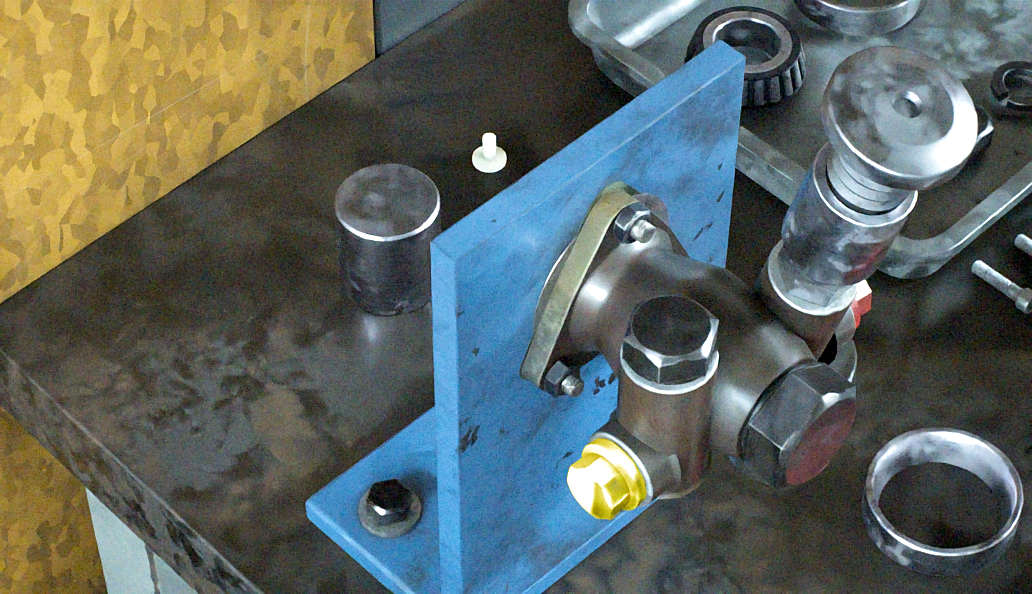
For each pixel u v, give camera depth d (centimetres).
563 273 68.3
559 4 97.7
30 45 81.3
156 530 83.7
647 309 64.3
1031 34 96.6
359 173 86.0
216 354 85.9
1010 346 86.2
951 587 79.5
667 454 65.9
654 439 65.5
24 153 84.1
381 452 81.9
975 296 87.7
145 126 88.0
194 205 90.6
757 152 88.1
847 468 82.7
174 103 88.5
